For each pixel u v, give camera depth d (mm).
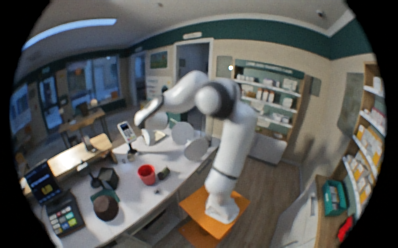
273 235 741
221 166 404
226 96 294
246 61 1648
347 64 433
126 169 686
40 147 1164
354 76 336
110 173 524
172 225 924
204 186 758
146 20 1826
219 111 306
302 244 214
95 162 667
